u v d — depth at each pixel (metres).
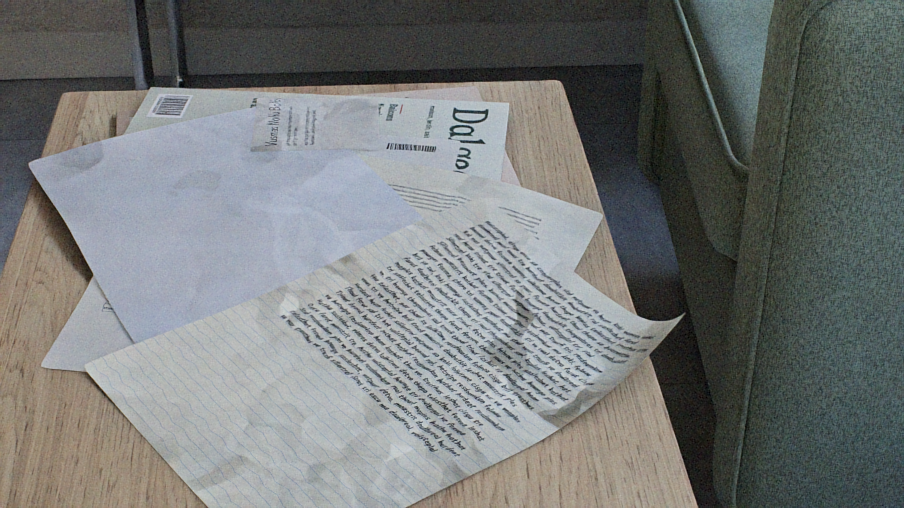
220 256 0.951
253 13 2.162
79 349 0.878
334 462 0.793
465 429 0.817
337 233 0.969
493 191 1.020
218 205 0.998
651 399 0.843
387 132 1.095
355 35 2.180
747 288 1.071
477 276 0.939
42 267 0.955
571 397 0.842
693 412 1.526
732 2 1.342
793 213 1.019
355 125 1.103
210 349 0.876
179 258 0.951
